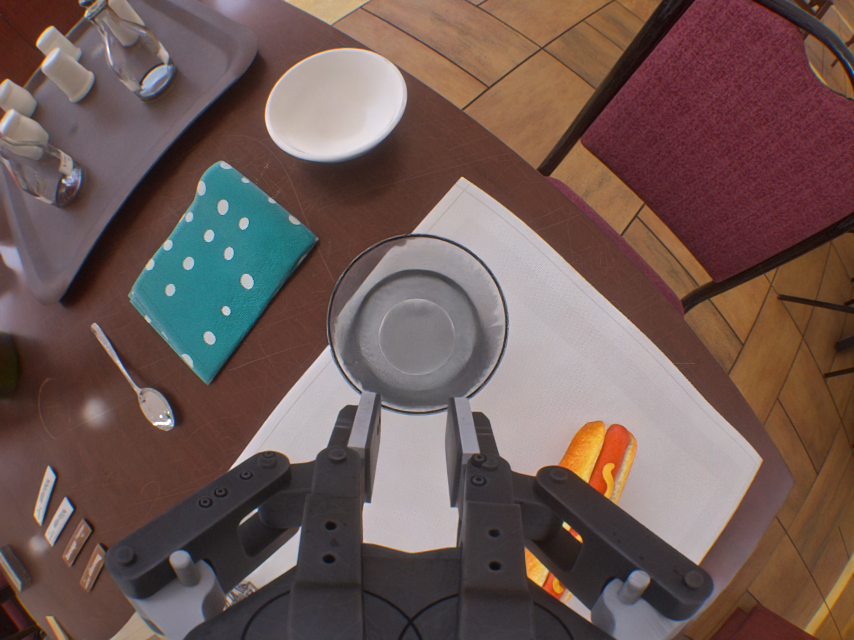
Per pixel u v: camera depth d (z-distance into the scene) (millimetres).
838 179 275
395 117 265
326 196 307
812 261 1166
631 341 305
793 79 247
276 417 288
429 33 1152
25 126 246
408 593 64
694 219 512
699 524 292
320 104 298
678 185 493
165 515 69
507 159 316
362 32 1141
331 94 297
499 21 1174
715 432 301
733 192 427
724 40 284
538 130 1130
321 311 298
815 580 1026
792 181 338
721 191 442
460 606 56
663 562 66
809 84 235
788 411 1094
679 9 306
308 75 280
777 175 352
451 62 1144
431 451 291
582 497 91
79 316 287
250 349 293
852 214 292
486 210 310
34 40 741
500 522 77
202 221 292
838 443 1099
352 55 275
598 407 299
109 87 308
